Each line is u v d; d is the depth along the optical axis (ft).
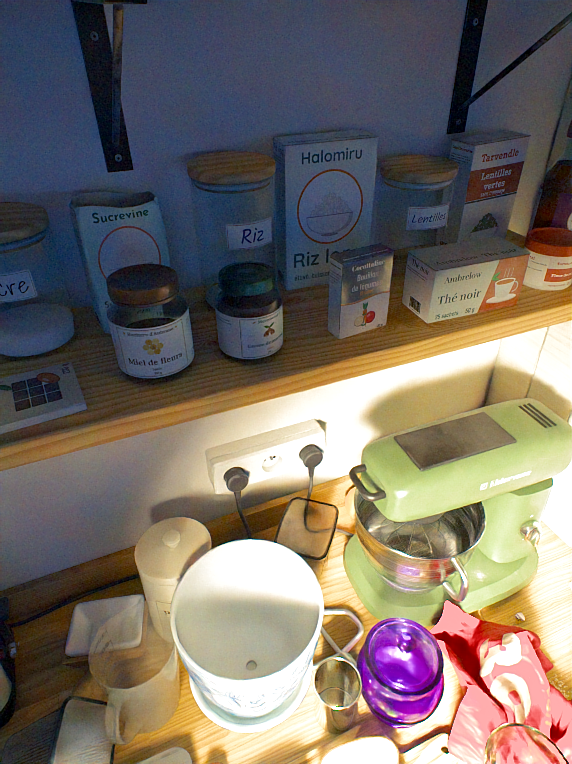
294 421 3.211
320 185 2.209
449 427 2.772
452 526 3.182
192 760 2.496
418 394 3.530
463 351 3.478
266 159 2.032
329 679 2.685
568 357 3.073
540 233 2.403
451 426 2.778
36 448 1.638
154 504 3.119
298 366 1.922
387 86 2.352
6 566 2.931
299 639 2.742
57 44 1.834
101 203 2.032
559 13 2.497
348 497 3.540
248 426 3.085
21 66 1.827
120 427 1.717
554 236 2.369
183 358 1.831
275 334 1.896
